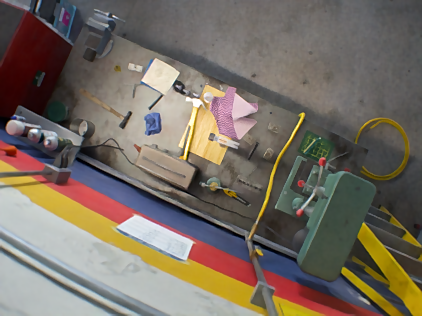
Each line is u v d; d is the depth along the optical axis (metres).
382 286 2.167
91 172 1.698
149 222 1.291
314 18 2.828
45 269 0.596
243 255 1.449
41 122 1.595
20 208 0.809
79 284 0.565
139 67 1.876
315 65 2.815
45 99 2.114
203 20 2.826
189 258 1.087
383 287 2.141
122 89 1.902
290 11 2.830
